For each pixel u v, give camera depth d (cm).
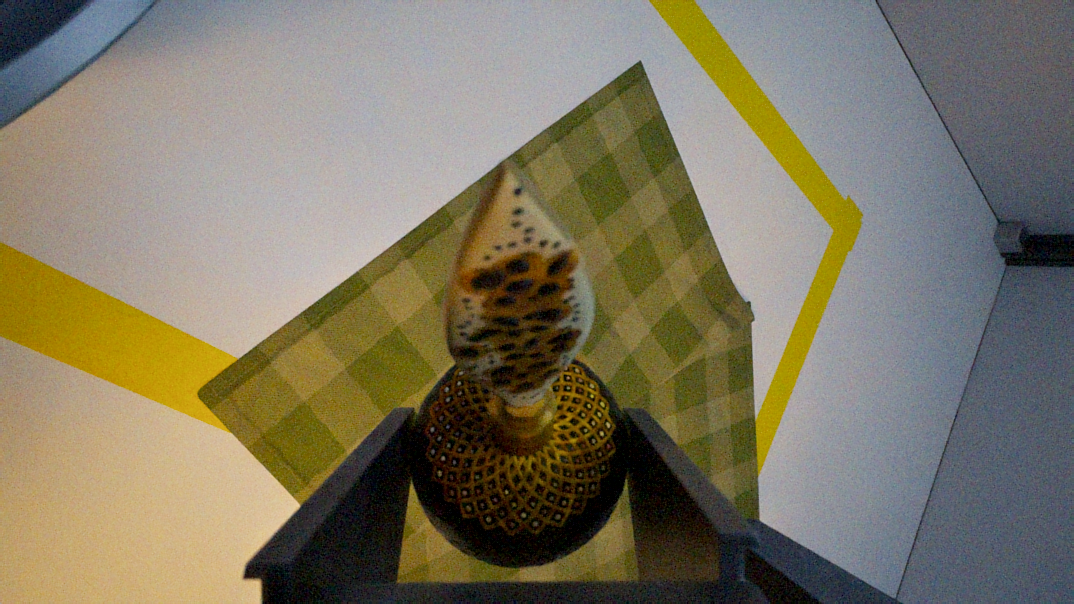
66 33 10.1
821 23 60.7
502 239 6.0
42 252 29.2
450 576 42.3
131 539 32.0
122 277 30.9
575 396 12.8
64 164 29.4
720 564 7.8
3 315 28.6
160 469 32.5
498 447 12.1
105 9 10.4
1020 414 78.6
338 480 9.6
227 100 32.9
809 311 63.2
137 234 31.1
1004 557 72.8
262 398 34.8
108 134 30.2
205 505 33.8
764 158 57.5
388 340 38.6
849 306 67.3
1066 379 77.2
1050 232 83.5
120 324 31.0
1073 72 63.1
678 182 51.5
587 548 49.0
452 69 39.8
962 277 81.3
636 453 13.4
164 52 31.2
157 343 31.9
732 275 56.3
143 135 31.0
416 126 38.7
